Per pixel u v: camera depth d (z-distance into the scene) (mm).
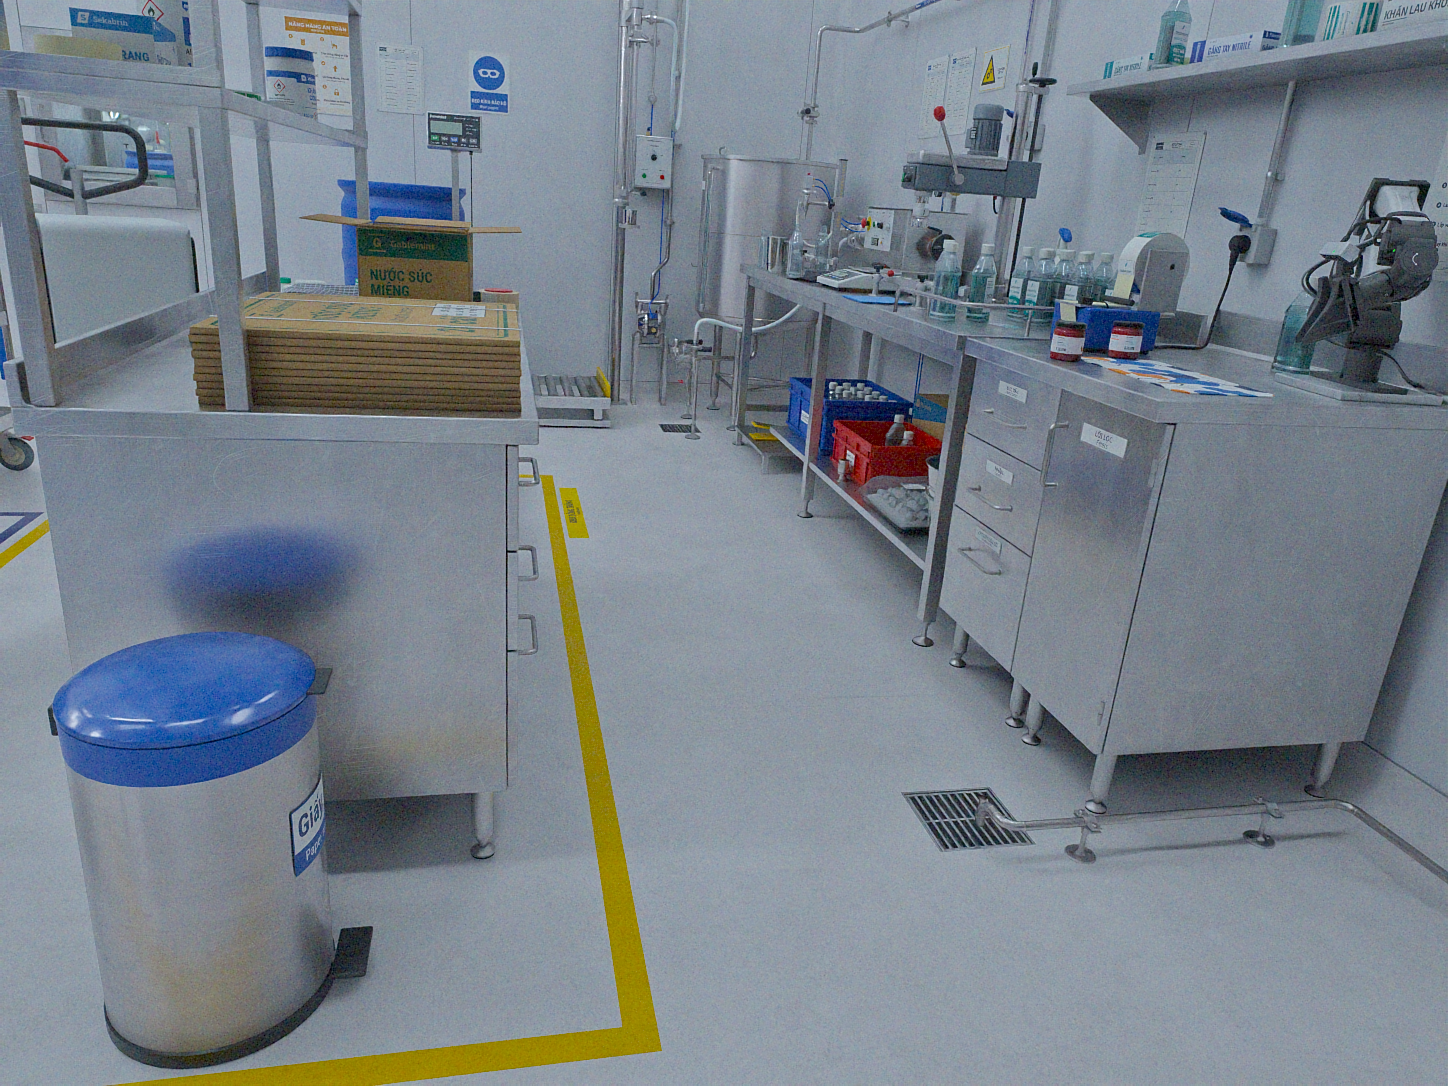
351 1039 1368
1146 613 1858
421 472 1484
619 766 2069
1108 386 1847
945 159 3092
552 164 5310
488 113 5160
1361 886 1861
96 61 1226
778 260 4223
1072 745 2289
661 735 2200
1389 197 1881
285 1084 1293
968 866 1833
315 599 1514
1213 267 2639
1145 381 1900
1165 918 1733
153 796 1171
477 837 1741
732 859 1803
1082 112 3227
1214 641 1915
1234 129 2562
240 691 1232
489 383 1502
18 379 1321
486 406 1511
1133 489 1824
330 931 1452
